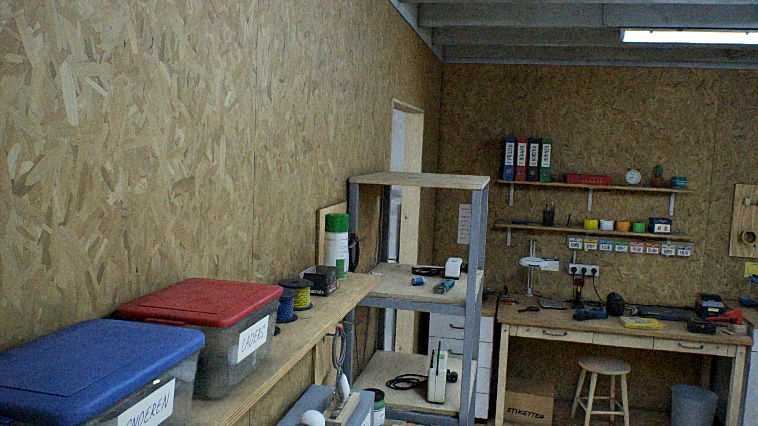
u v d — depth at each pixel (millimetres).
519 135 4524
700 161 4284
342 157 2095
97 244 873
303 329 1241
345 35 2039
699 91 4245
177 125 1062
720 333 3774
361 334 2539
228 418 836
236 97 1279
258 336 986
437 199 4691
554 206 4442
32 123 739
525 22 3261
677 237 4173
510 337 4669
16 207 723
